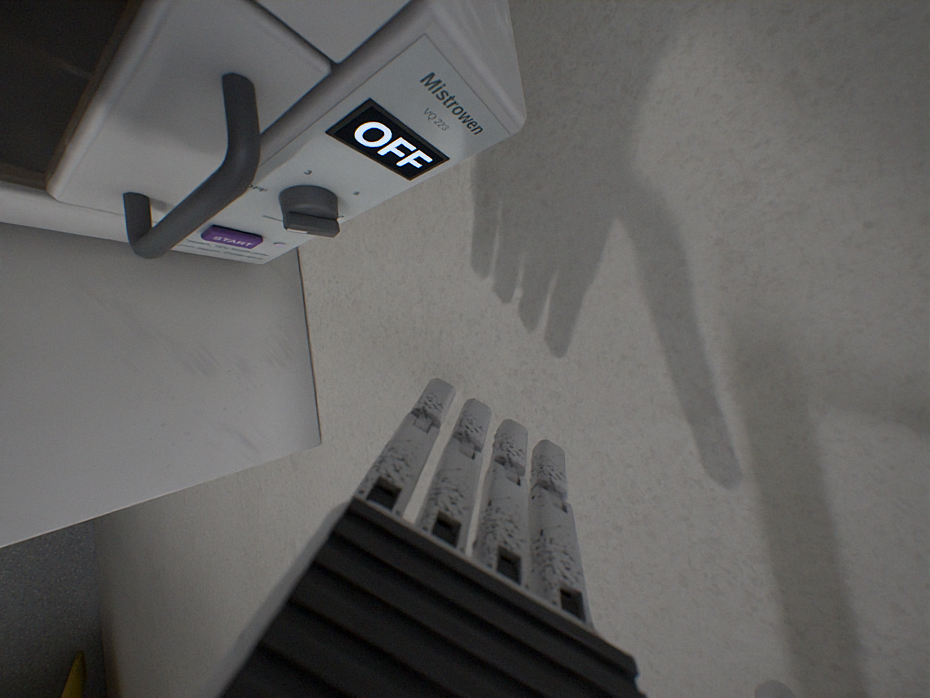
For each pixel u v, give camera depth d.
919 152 0.142
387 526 0.076
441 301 0.270
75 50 0.219
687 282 0.185
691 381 0.186
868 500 0.153
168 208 0.203
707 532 0.184
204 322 0.280
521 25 0.230
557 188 0.220
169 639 0.586
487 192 0.247
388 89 0.141
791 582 0.167
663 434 0.193
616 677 0.071
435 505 0.103
